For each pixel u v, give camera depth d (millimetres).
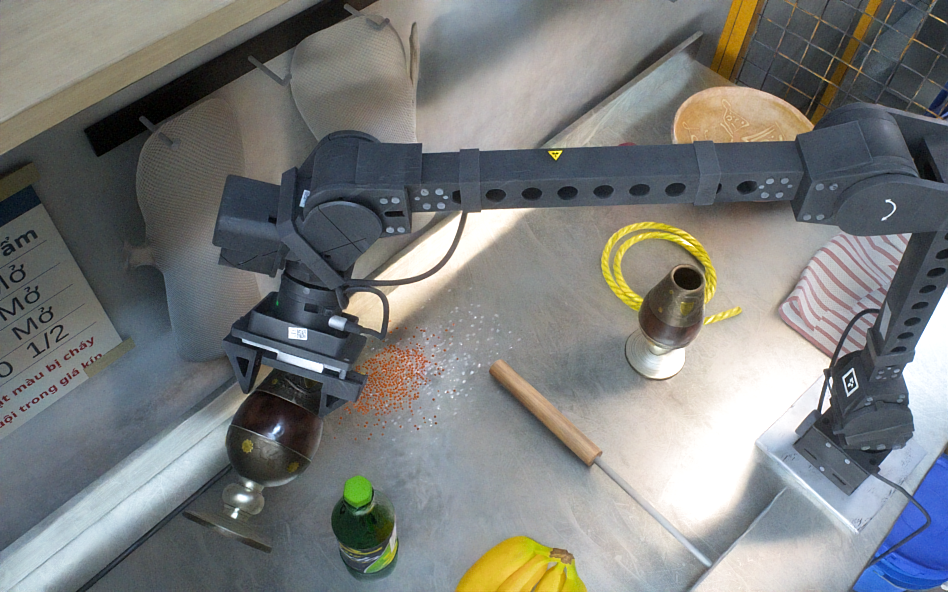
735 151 613
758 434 1061
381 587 930
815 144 600
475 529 974
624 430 1056
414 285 1170
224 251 656
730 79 1580
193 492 983
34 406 859
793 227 1266
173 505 973
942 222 606
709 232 1252
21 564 895
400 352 1107
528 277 1187
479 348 1116
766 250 1237
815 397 1084
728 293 1188
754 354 1130
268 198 654
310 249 622
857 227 611
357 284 667
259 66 774
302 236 616
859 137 590
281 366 696
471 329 1133
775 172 599
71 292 800
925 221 605
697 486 1017
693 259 1220
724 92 1342
